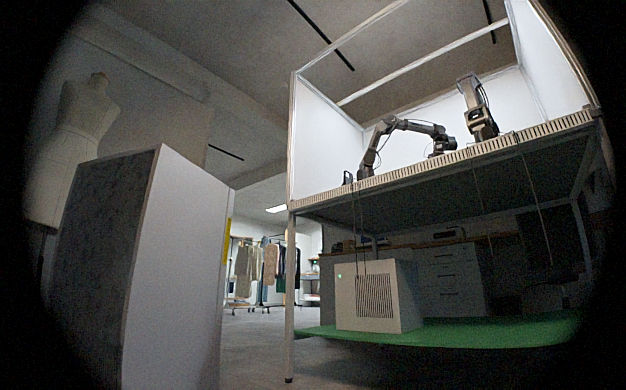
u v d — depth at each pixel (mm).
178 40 2295
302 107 1804
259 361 1467
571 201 1268
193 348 830
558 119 685
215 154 4343
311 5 2043
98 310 649
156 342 692
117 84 1937
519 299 1752
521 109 1614
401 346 1822
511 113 1653
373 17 1412
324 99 2045
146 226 724
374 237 2038
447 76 2759
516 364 1090
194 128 2446
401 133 2202
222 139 3920
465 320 1308
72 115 1278
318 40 2367
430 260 1911
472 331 959
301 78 1834
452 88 2881
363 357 1555
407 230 1886
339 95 3066
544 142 728
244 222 7894
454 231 1907
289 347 1156
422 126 1359
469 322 1219
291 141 1571
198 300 895
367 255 2390
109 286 668
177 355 757
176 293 801
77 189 872
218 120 3482
